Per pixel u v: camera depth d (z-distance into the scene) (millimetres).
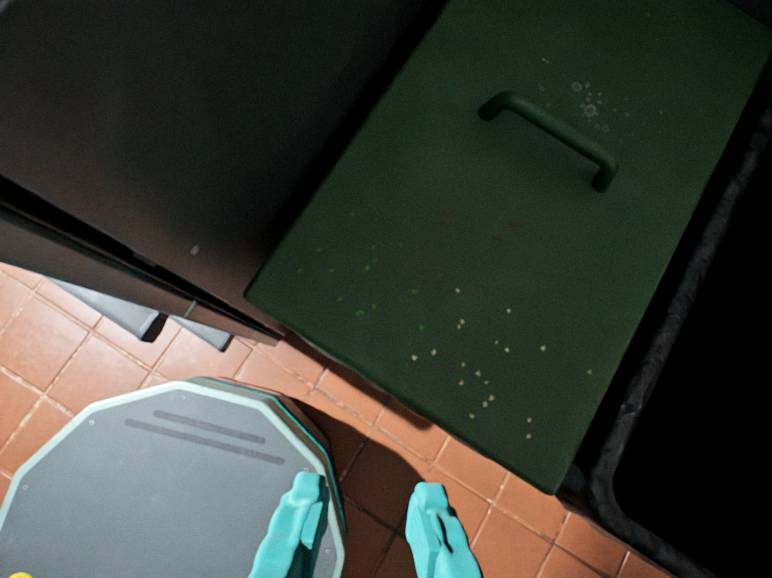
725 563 459
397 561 870
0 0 105
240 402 646
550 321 337
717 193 393
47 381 870
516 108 330
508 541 895
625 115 373
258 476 631
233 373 903
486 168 354
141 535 605
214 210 262
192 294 328
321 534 197
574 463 357
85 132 147
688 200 365
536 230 348
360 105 405
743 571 440
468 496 902
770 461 477
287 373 914
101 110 148
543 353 332
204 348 906
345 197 339
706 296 715
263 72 224
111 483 612
